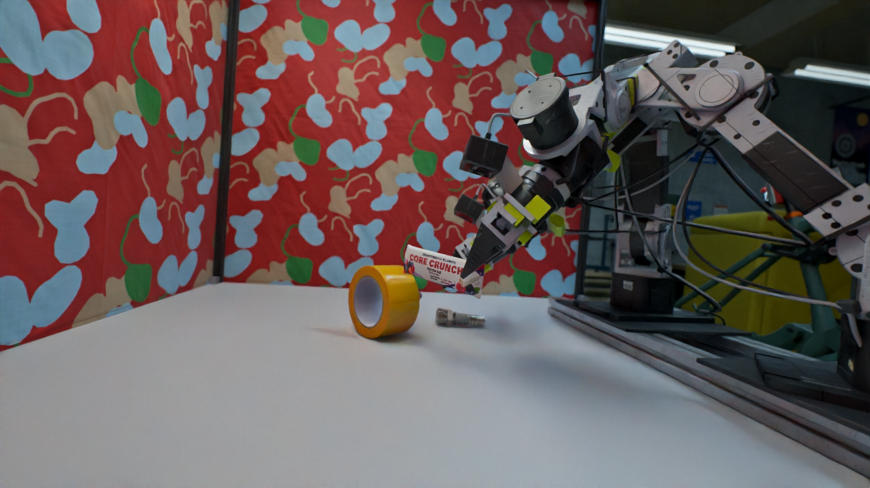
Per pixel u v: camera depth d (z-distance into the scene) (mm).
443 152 1003
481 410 353
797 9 2524
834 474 290
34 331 447
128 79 576
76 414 296
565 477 262
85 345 444
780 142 376
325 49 951
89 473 232
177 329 530
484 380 426
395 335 580
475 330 646
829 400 318
